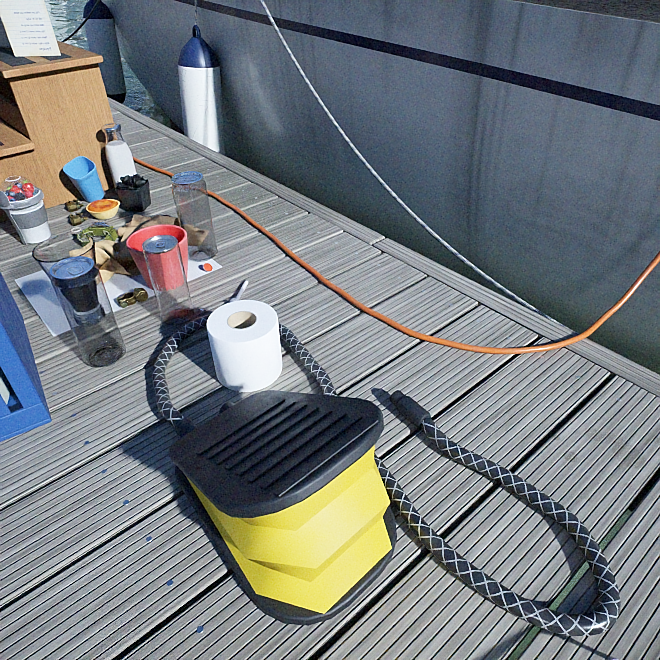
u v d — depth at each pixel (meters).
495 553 0.575
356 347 0.854
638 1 0.876
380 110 1.387
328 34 1.390
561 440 0.697
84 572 0.566
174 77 2.283
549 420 0.725
